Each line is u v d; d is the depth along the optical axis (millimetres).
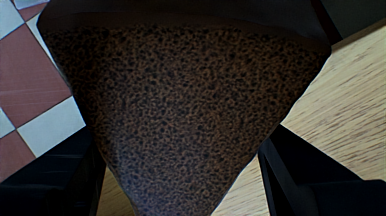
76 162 176
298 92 172
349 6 1191
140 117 176
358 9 1188
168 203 194
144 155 183
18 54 1431
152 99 172
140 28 161
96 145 194
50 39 163
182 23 161
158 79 169
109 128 178
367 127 490
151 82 170
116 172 187
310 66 167
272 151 188
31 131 1501
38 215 143
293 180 164
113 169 187
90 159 187
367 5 1181
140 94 172
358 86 480
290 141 187
